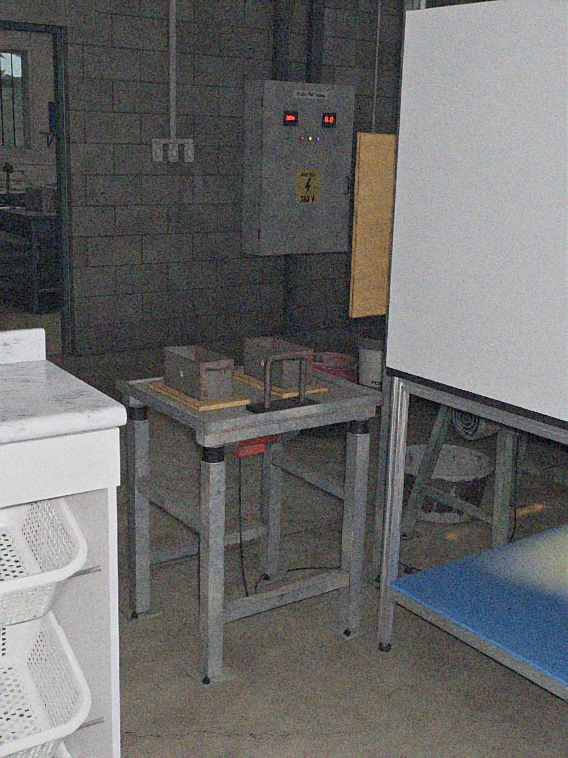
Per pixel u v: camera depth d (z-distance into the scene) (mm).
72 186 6184
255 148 6710
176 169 6585
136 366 6247
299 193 6902
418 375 2565
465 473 4077
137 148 6386
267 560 3291
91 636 1815
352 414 2771
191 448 4655
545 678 2357
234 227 6955
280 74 6756
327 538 3658
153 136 6433
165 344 6838
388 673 2747
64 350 6517
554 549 3057
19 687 1981
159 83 6374
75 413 1565
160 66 6352
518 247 2239
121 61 6190
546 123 2133
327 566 3420
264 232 6803
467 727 2505
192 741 2413
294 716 2530
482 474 3772
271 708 2562
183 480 4223
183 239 6736
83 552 1737
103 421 1585
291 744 2413
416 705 2595
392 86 7504
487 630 2538
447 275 2433
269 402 2646
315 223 7043
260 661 2789
